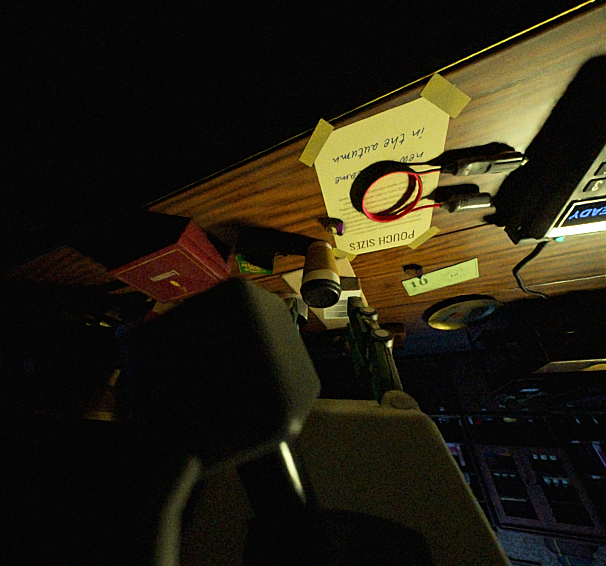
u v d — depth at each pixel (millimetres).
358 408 91
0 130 1093
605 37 183
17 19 792
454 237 365
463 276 443
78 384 2998
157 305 506
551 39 186
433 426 82
